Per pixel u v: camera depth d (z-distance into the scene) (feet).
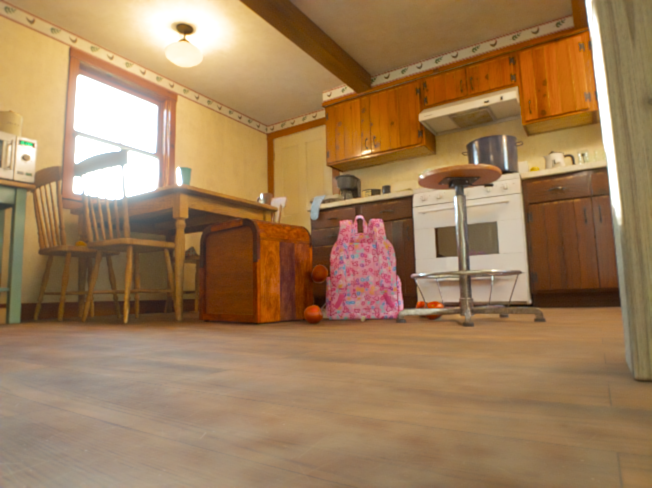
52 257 8.857
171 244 8.113
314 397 1.801
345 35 10.835
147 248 8.099
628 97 1.987
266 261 6.529
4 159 7.695
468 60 11.268
